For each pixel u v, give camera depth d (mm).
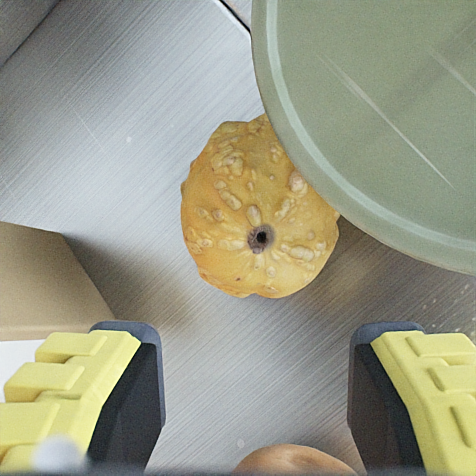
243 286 221
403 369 99
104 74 325
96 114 324
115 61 323
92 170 320
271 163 214
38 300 260
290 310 271
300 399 264
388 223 145
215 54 301
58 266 294
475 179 141
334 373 260
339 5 159
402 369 99
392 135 150
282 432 265
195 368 284
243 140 222
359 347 109
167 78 310
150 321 296
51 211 326
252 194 210
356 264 263
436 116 146
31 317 247
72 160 326
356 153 152
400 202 147
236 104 294
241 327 279
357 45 156
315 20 161
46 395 93
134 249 305
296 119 159
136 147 312
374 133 151
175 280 294
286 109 159
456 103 145
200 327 286
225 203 210
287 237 215
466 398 90
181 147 302
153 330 114
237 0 301
